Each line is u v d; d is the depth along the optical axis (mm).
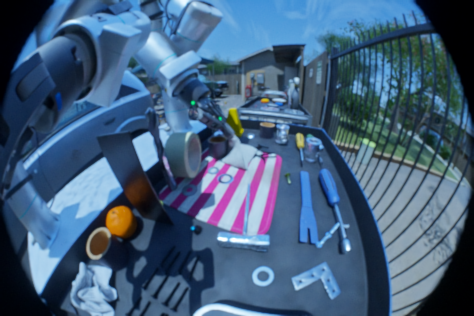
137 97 1133
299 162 373
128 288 92
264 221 213
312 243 169
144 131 1615
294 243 175
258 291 117
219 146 366
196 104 292
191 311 89
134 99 1101
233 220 217
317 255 149
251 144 475
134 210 222
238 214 228
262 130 510
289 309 88
